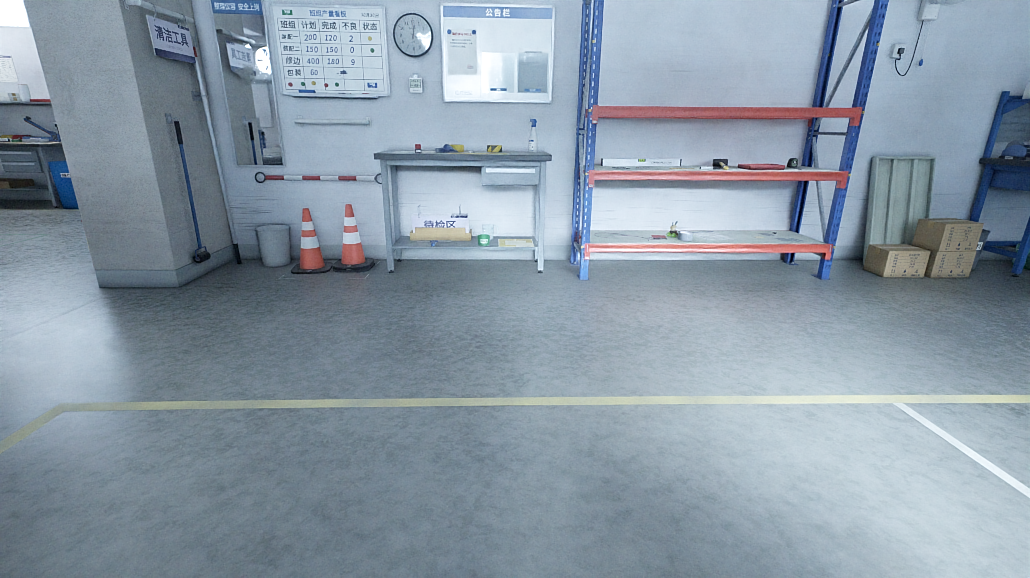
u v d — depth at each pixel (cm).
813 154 380.7
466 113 379.0
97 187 313.6
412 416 190.3
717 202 406.2
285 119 375.9
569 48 368.0
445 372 224.3
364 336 261.3
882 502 149.9
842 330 276.2
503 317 289.2
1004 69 383.5
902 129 394.1
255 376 219.2
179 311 293.2
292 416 189.6
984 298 331.2
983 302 323.5
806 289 345.5
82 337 257.1
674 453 170.5
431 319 285.0
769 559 129.5
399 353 242.4
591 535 136.1
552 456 168.2
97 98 298.4
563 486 154.3
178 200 334.3
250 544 132.4
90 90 297.0
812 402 203.4
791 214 411.4
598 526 139.2
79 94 297.5
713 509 146.0
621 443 175.5
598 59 323.7
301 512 143.2
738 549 132.4
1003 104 386.9
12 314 286.3
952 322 289.6
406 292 330.3
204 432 179.6
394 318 285.9
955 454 172.6
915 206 401.2
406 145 384.4
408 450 170.5
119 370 223.6
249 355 238.8
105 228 321.3
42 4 283.3
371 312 294.6
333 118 376.8
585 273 361.4
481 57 366.4
